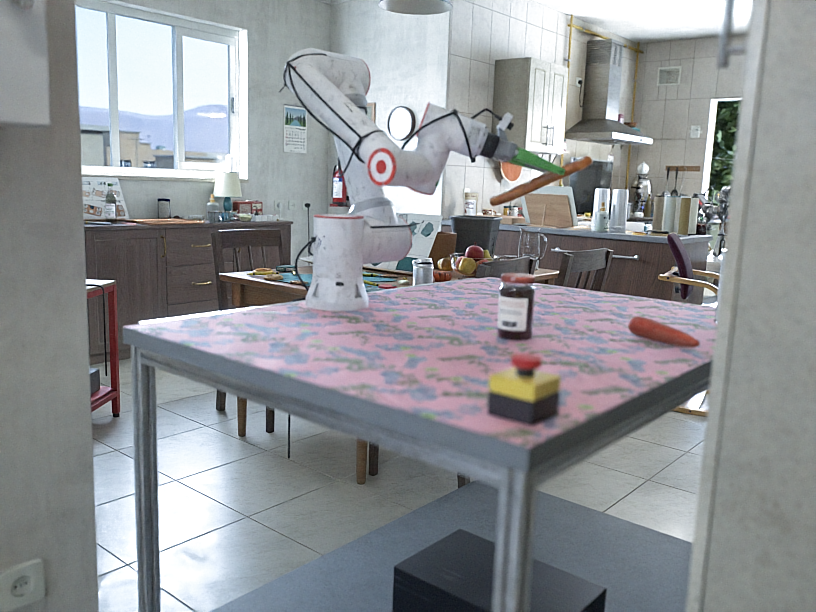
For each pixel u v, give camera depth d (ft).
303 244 20.290
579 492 9.470
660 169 25.460
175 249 15.734
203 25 17.391
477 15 18.228
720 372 2.919
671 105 24.988
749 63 2.732
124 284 14.951
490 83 19.036
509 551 2.961
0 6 3.619
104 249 14.526
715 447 2.963
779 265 2.734
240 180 18.319
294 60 5.627
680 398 4.140
